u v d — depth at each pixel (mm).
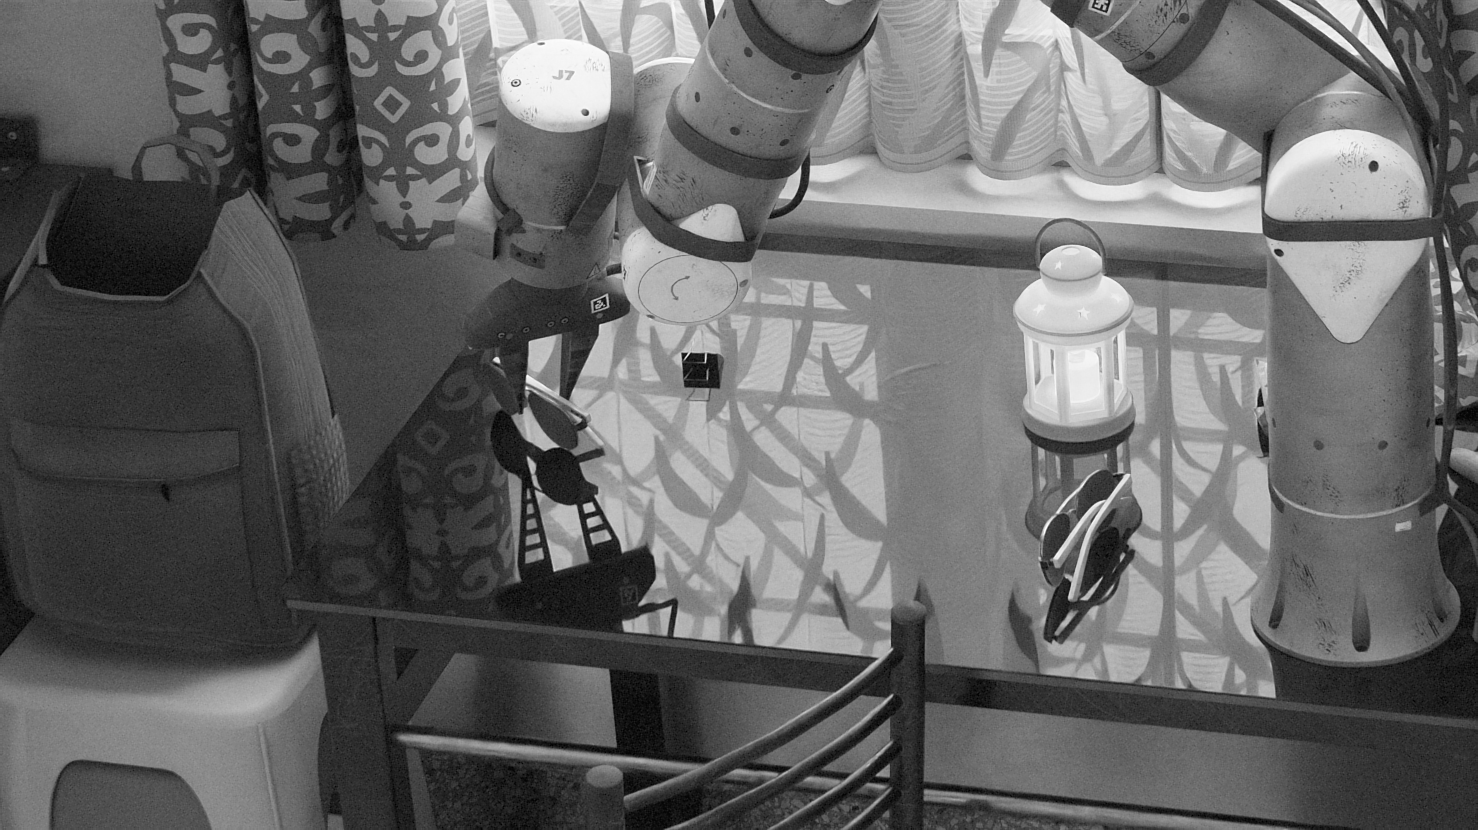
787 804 4164
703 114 3146
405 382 4089
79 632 3723
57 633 3741
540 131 3265
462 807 4272
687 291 3229
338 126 3828
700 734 4171
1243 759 4015
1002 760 4089
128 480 3584
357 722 3399
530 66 3293
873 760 3097
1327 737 3167
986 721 4075
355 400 4113
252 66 3801
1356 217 3019
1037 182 3894
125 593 3617
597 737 4206
